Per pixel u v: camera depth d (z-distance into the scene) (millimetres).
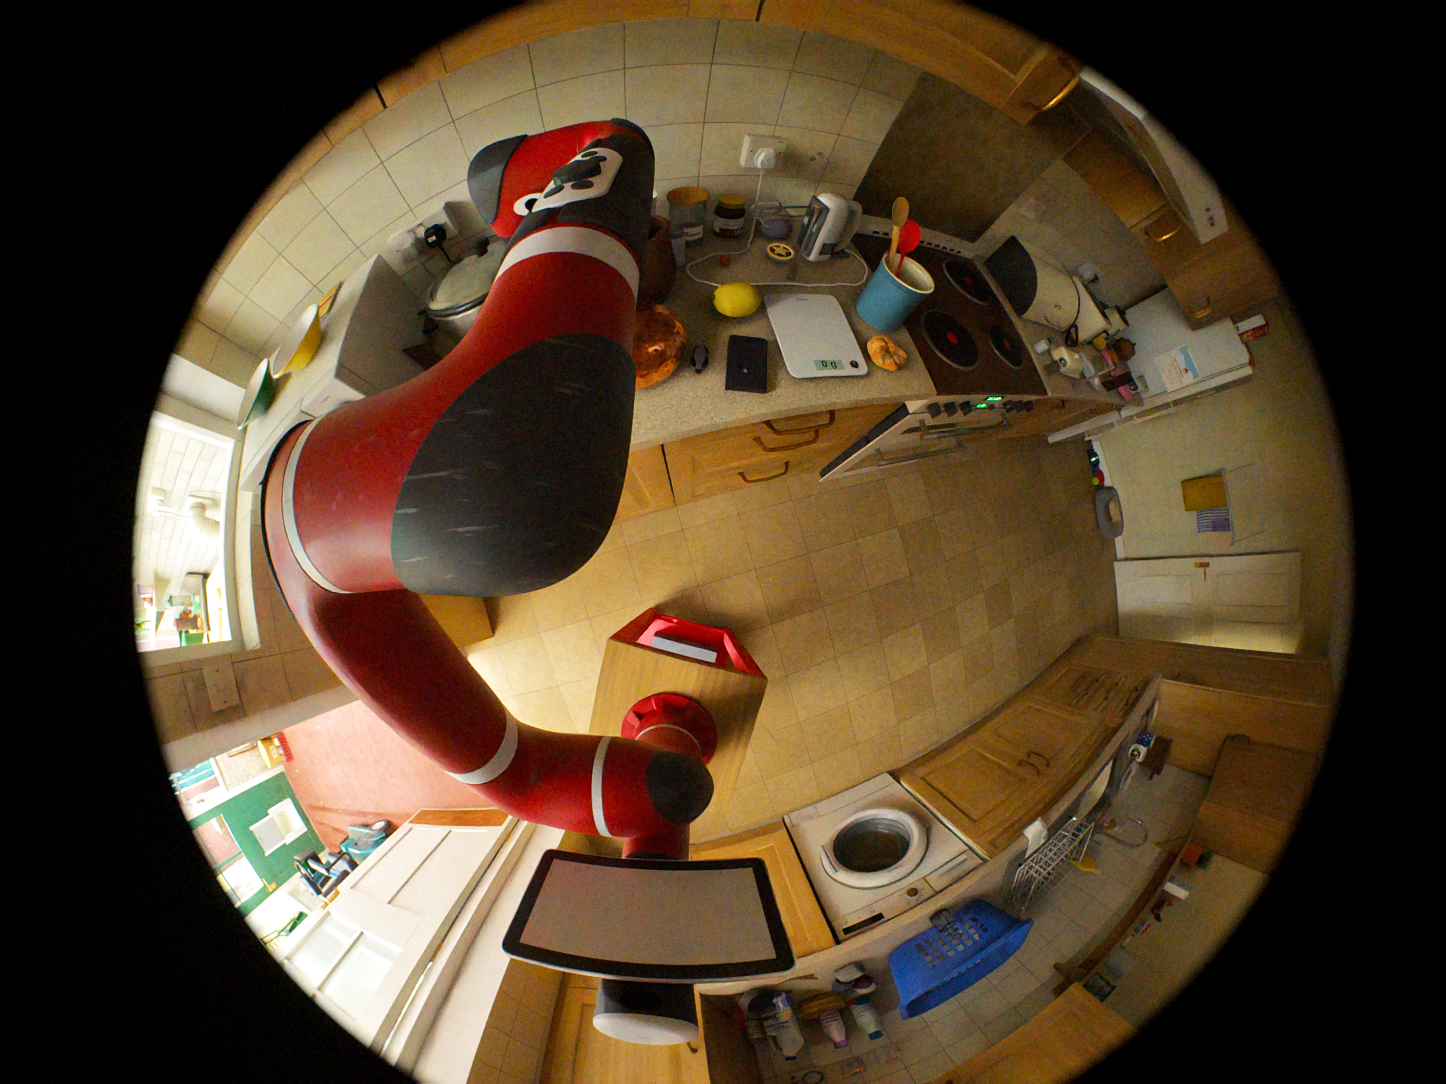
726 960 160
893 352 589
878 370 605
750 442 803
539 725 1315
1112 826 702
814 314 569
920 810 1170
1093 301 593
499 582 111
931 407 702
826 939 662
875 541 1571
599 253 112
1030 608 1749
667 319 455
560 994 421
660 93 176
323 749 970
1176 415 1028
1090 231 382
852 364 574
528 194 163
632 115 215
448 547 91
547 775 299
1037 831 689
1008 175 312
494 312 93
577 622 1361
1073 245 497
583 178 100
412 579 96
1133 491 1691
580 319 108
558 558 119
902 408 793
